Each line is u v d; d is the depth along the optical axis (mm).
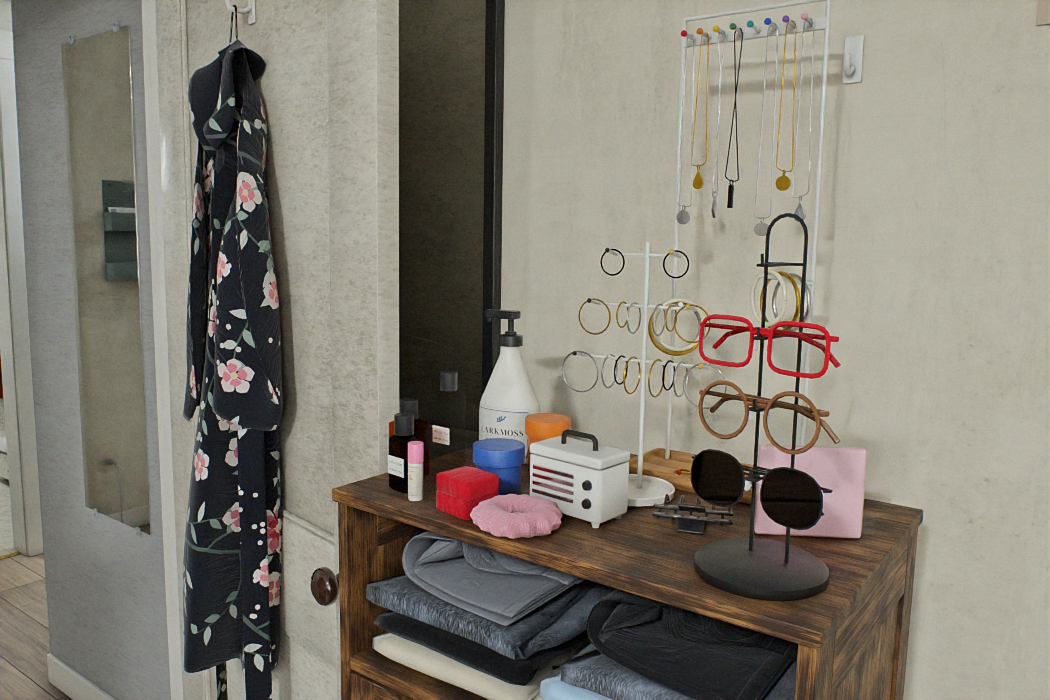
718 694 758
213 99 1267
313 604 1261
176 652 1795
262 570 1265
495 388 1108
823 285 1111
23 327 3336
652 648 839
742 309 1184
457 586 974
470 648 916
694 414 1245
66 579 2361
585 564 772
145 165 1891
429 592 969
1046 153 943
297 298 1245
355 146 1075
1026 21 942
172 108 1521
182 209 1522
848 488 835
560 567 790
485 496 897
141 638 2120
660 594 726
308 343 1231
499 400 1101
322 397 1212
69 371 2222
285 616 1336
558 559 791
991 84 970
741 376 1194
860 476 833
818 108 1093
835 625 673
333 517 1198
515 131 1396
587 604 987
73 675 2369
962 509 1033
